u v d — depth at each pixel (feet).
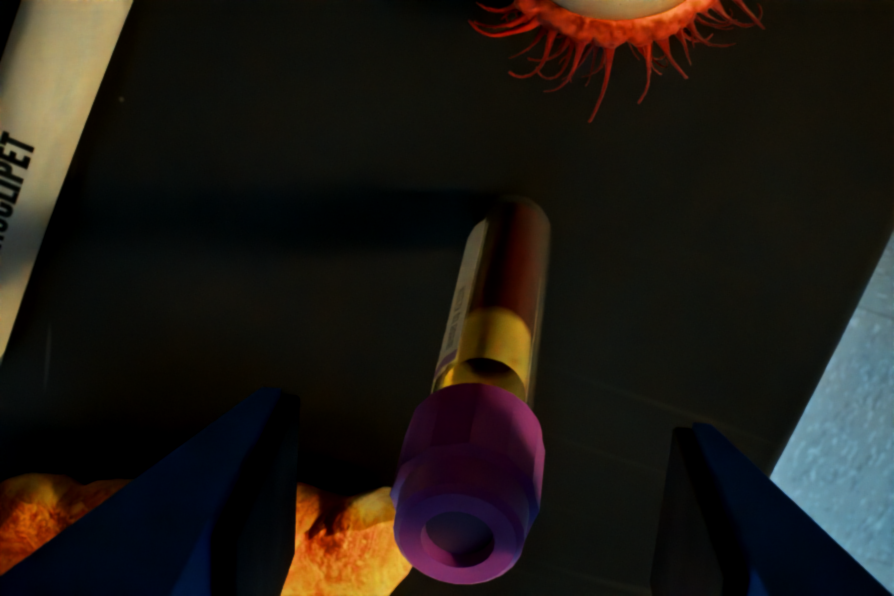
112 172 0.675
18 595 0.248
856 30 0.583
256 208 0.675
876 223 0.633
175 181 0.673
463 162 0.646
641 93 0.615
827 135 0.612
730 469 0.356
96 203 0.686
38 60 0.585
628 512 0.748
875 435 4.191
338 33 0.619
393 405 0.729
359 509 0.699
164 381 0.742
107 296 0.716
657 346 0.687
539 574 0.781
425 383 0.718
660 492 0.737
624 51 0.605
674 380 0.697
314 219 0.674
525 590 0.790
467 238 0.668
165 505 0.302
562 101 0.623
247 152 0.659
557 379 0.706
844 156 0.617
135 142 0.664
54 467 0.790
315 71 0.631
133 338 0.729
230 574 0.301
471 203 0.658
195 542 0.283
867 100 0.600
